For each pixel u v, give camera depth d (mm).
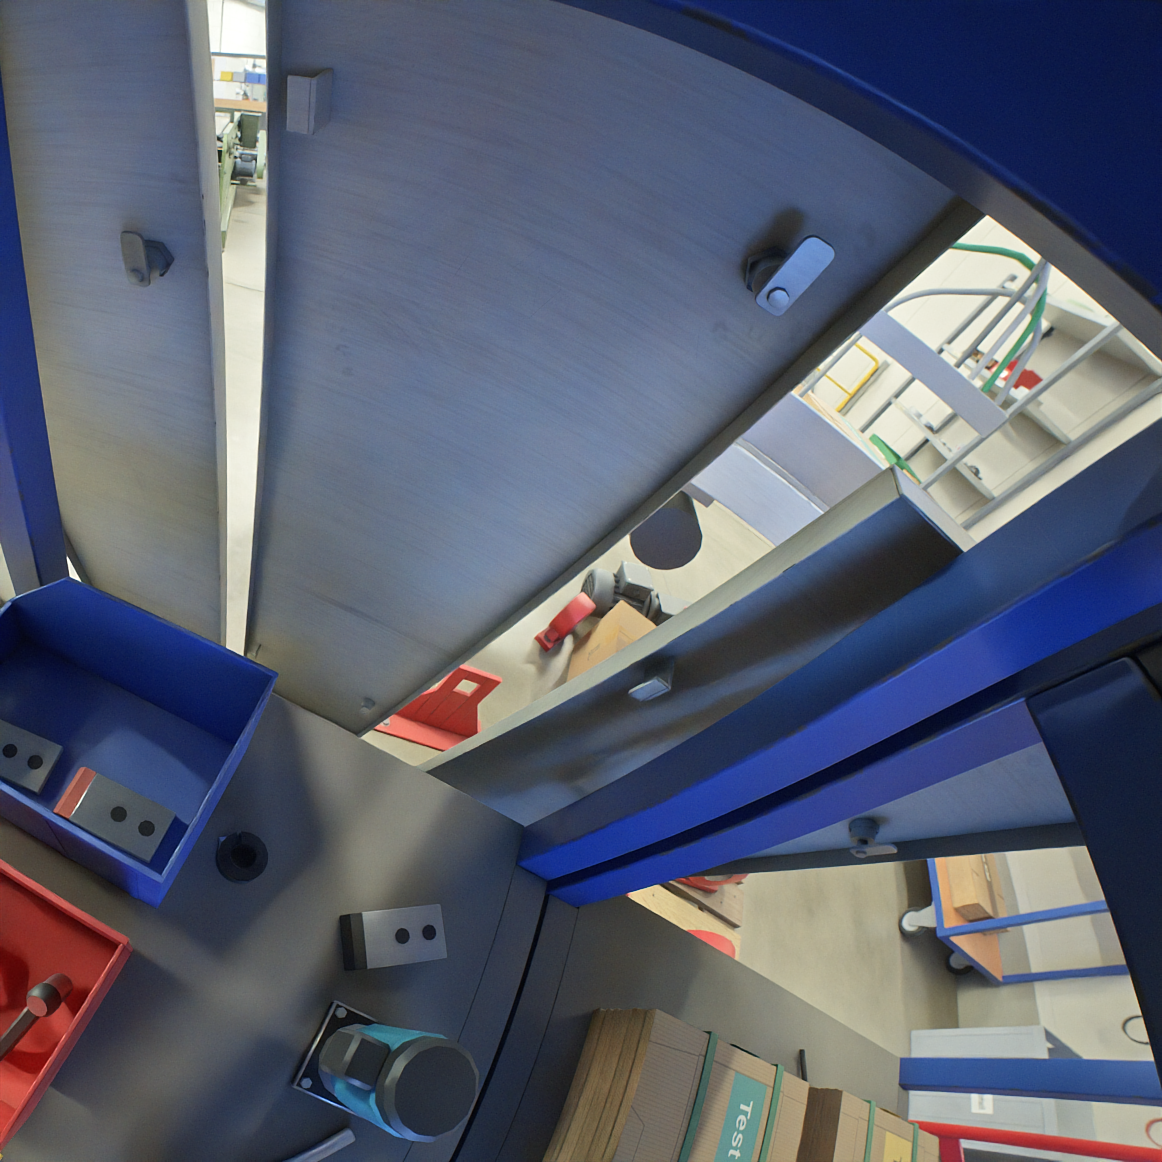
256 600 836
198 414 415
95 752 439
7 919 378
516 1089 331
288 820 421
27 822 362
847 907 934
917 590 97
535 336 229
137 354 375
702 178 97
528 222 170
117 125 189
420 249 221
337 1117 317
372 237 229
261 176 3477
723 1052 259
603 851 320
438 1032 342
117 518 685
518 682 1306
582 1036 345
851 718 131
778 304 105
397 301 263
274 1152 307
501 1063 342
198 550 658
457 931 377
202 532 610
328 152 189
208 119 168
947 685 88
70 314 359
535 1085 330
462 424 327
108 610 374
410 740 1217
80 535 802
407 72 129
